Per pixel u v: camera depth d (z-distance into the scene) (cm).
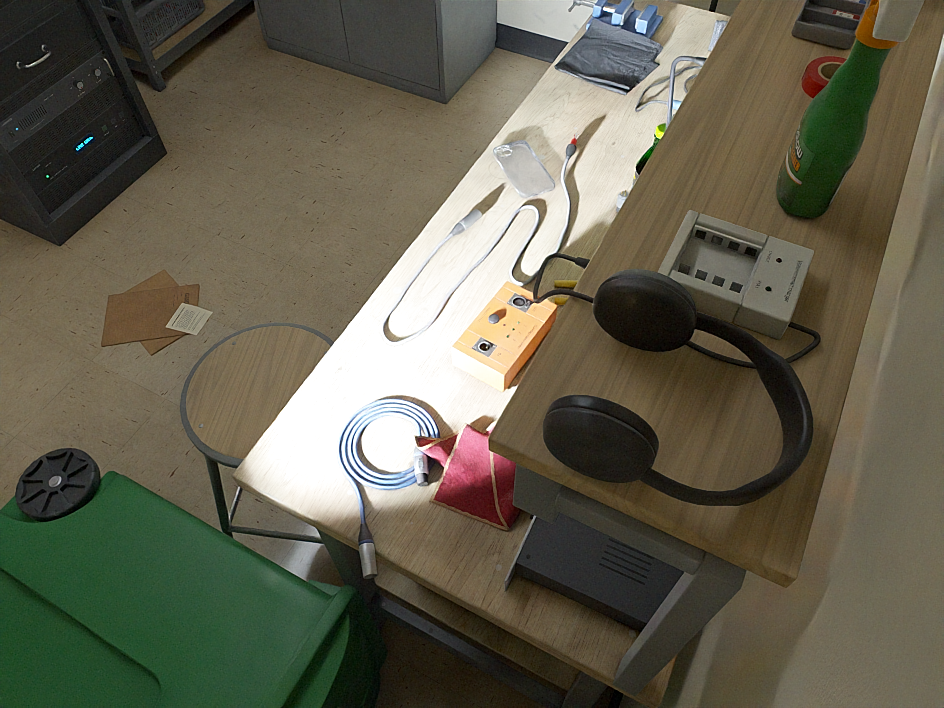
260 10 303.5
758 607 66.8
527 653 148.4
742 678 61.7
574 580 89.5
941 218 60.6
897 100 78.3
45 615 134.9
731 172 72.1
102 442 206.3
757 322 59.7
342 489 101.6
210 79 306.7
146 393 215.7
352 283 239.4
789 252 62.3
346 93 299.4
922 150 81.2
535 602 92.2
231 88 302.7
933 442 41.4
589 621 90.7
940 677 29.9
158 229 255.4
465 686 167.6
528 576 92.9
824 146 61.6
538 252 127.1
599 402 48.4
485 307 113.5
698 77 81.3
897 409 50.6
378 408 108.6
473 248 127.9
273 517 192.4
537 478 56.4
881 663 36.0
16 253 249.8
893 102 78.1
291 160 275.6
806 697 44.4
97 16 230.6
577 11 287.1
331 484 102.1
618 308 56.2
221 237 252.6
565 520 94.0
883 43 55.7
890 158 72.9
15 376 220.0
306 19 294.5
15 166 225.1
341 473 103.1
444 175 269.3
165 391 216.0
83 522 142.7
